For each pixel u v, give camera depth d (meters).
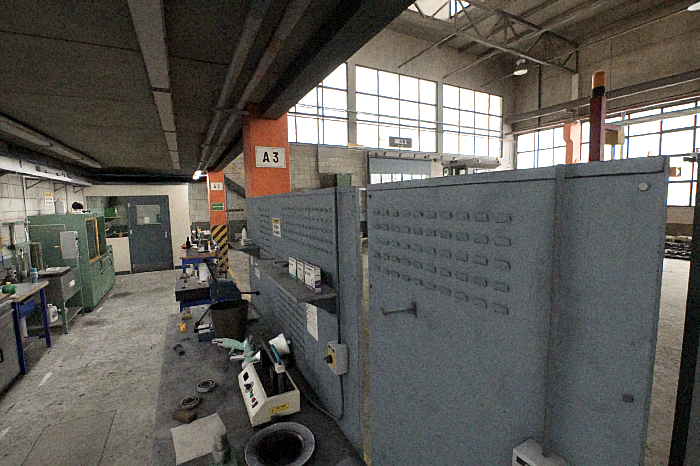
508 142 20.036
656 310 0.407
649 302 0.409
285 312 2.024
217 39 1.836
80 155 5.384
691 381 1.551
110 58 2.019
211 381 1.693
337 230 1.214
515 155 20.294
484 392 0.661
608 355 0.455
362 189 14.426
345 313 1.238
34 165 5.210
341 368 1.227
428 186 0.771
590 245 0.469
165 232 8.636
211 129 3.536
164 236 8.635
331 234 1.310
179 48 1.927
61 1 1.422
